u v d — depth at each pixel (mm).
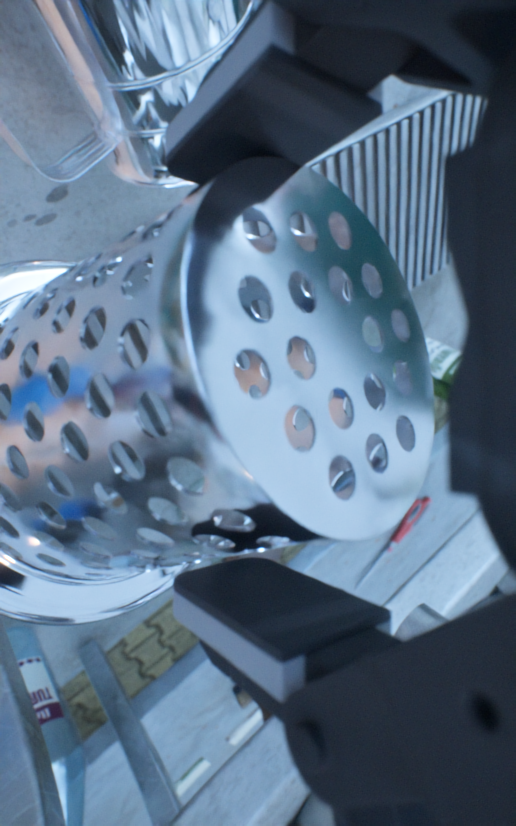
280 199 86
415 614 220
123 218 373
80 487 91
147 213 383
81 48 227
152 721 637
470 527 315
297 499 74
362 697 51
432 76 65
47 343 91
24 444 96
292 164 90
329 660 65
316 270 90
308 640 67
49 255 352
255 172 82
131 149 272
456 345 841
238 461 67
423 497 880
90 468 87
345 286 539
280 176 87
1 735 286
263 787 240
